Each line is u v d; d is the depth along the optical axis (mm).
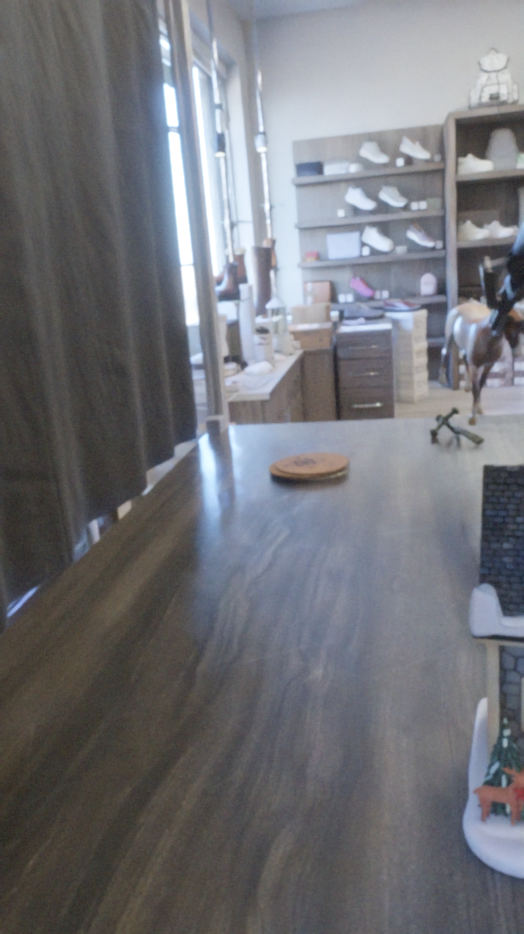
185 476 1043
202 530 830
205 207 1216
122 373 940
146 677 545
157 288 1100
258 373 3537
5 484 679
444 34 5189
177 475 1051
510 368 5300
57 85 814
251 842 384
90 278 879
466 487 894
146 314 1073
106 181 911
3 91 680
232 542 787
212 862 373
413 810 395
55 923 346
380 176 5414
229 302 3667
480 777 401
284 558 734
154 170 1135
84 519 869
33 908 355
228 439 1232
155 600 668
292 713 487
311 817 397
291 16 5311
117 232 944
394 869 359
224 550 768
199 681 534
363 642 567
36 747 476
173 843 387
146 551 784
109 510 917
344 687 511
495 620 374
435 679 511
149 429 1089
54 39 811
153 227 1140
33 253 728
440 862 361
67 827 405
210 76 5143
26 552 706
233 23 5044
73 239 842
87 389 872
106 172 912
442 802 399
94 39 896
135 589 694
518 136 5268
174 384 1207
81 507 859
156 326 1095
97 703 518
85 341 867
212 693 518
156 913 347
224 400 1295
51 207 800
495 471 390
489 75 4815
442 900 340
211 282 1233
